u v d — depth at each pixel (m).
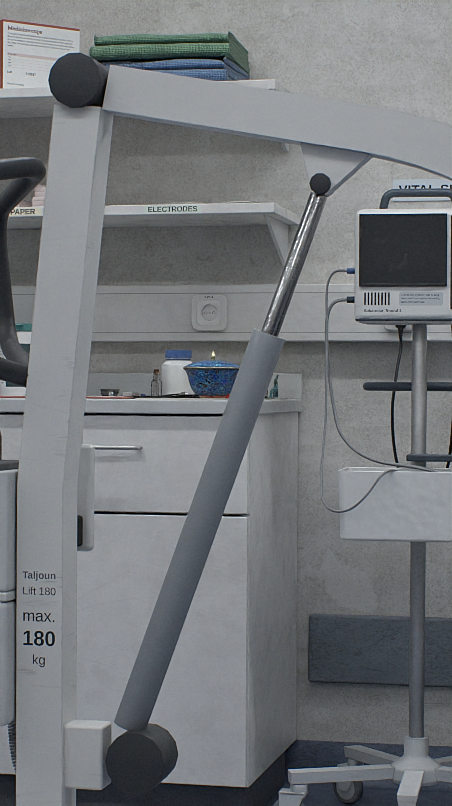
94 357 4.410
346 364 4.277
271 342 2.227
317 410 4.292
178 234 4.364
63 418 2.273
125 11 4.391
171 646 2.264
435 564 4.233
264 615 3.928
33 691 2.283
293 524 4.249
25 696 2.285
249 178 4.326
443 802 4.093
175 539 3.790
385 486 3.653
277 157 4.311
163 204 4.372
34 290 4.378
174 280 4.367
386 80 4.254
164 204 4.371
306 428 4.298
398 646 4.228
